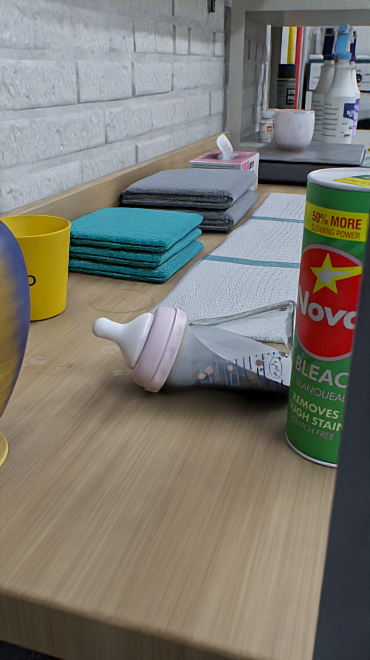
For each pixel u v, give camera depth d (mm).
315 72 3007
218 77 1542
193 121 1392
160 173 1025
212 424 426
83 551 313
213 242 870
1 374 333
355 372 147
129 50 996
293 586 293
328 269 336
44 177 784
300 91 2936
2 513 339
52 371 497
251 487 362
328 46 1646
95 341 552
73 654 292
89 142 893
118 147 1007
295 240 871
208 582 295
